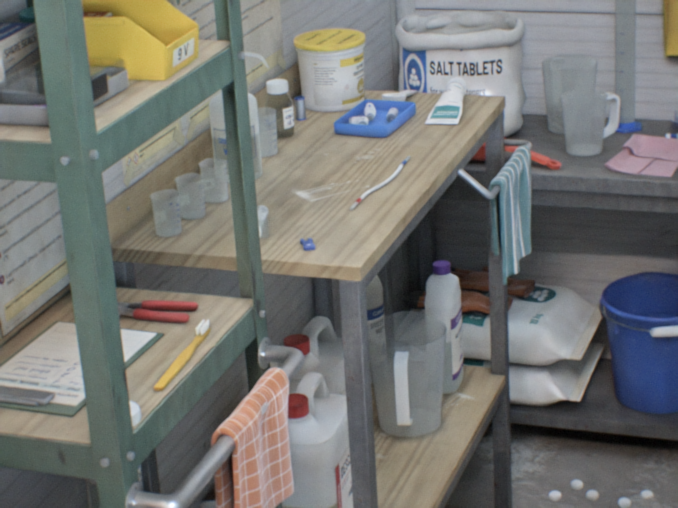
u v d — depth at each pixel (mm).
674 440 3517
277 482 2077
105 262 1716
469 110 2851
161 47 1853
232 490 1998
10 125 1733
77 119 1638
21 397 1896
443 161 2594
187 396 1953
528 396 3440
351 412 2286
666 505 3265
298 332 3129
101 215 1700
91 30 1872
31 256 2117
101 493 1813
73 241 1696
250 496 1991
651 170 3152
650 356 3340
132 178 2397
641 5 3388
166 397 1901
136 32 1855
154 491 2474
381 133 2724
